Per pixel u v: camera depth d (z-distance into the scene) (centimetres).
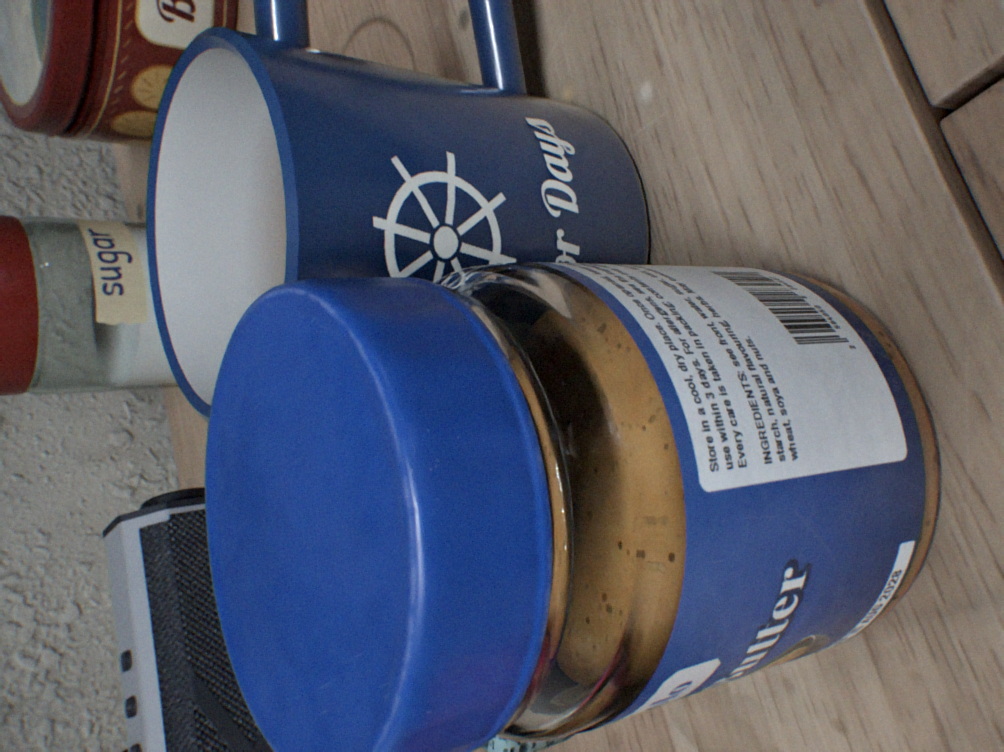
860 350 17.5
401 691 12.0
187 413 50.9
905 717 19.3
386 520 12.2
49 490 50.3
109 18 40.6
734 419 14.8
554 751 27.9
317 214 18.0
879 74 19.1
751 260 21.6
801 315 17.4
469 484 12.1
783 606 15.8
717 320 16.0
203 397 22.1
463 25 30.0
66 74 41.4
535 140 22.1
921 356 18.6
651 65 23.8
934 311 18.4
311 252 18.0
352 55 35.5
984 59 17.8
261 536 15.3
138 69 42.4
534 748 26.0
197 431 49.9
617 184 23.2
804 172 20.5
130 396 54.3
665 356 14.6
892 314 19.0
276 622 14.9
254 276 25.2
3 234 40.5
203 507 36.3
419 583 11.7
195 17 42.3
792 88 20.7
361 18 34.9
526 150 21.7
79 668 47.9
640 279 16.4
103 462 52.1
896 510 17.0
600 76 25.2
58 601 48.5
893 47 19.3
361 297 13.4
